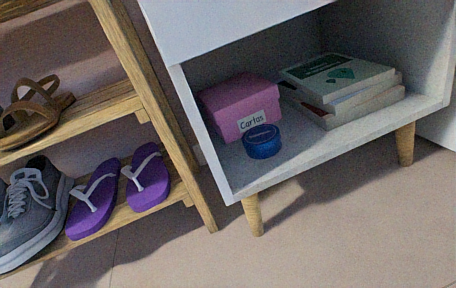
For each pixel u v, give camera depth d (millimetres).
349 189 503
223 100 498
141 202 451
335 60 526
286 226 477
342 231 434
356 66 469
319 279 382
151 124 651
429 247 371
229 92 525
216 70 615
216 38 258
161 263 497
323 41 644
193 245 509
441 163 485
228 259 458
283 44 632
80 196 469
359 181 511
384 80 424
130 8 532
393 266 365
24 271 602
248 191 381
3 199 545
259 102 483
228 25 256
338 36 582
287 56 648
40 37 513
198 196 468
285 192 550
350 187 506
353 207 466
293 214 495
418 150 530
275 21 266
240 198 382
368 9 473
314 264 402
